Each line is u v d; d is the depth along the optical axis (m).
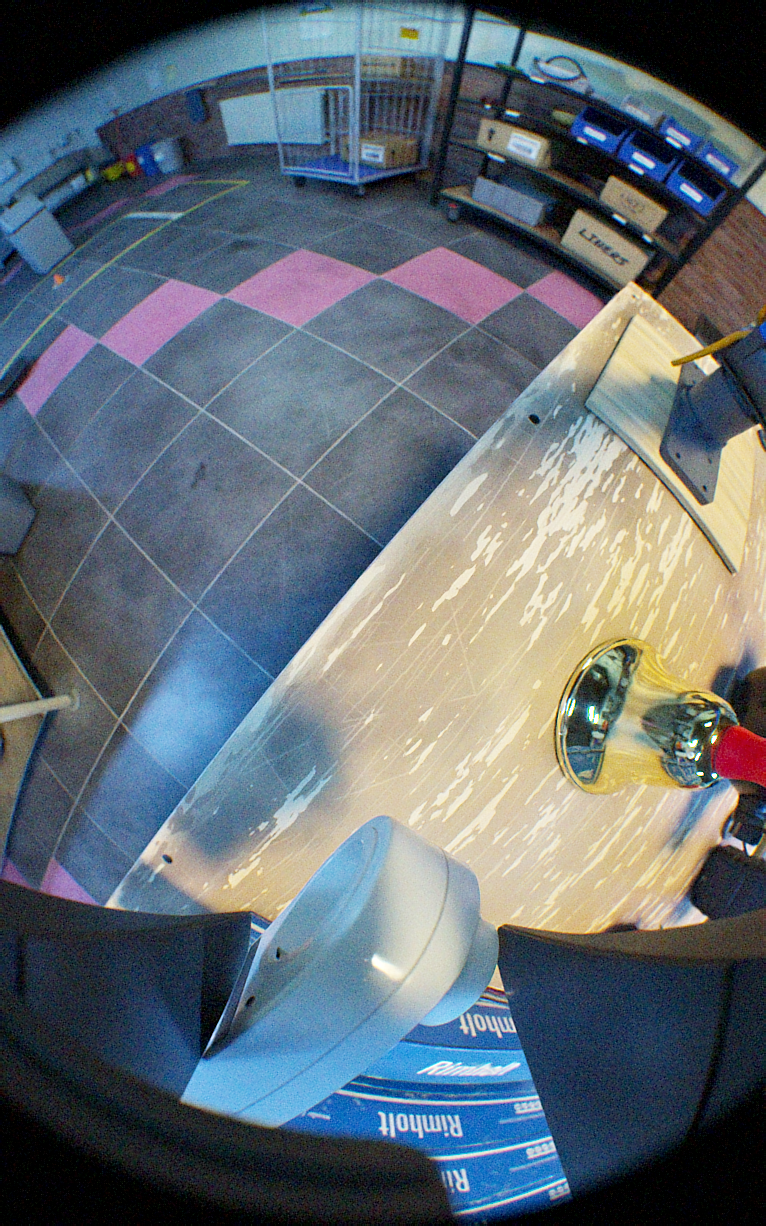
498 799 0.203
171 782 0.947
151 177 1.156
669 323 0.239
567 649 0.209
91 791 0.927
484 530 0.211
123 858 0.916
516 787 0.204
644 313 0.236
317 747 0.201
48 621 0.953
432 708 0.204
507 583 0.210
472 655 0.207
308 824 0.198
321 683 0.203
